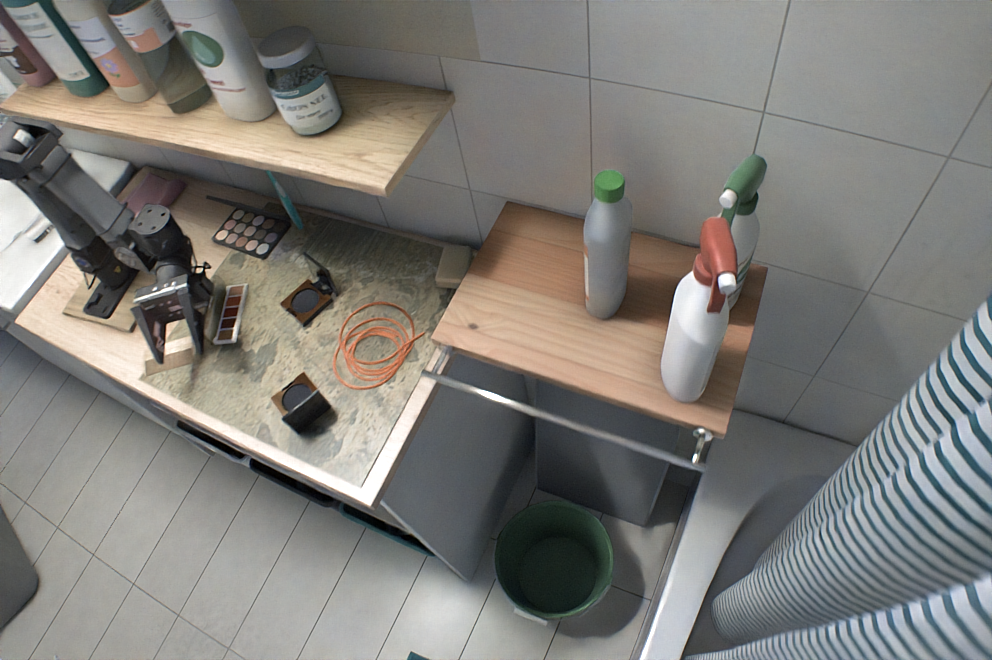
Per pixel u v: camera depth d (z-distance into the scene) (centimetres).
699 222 81.5
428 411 98.7
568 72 70.3
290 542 172.3
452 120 85.5
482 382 119.6
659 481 138.6
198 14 67.9
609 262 70.6
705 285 57.6
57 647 162.3
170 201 128.7
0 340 233.4
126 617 165.3
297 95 72.7
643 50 63.4
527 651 148.4
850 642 38.1
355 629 156.9
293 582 165.9
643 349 78.1
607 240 67.3
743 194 59.7
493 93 78.1
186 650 158.4
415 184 102.2
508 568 148.9
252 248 117.2
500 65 73.6
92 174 141.9
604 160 79.8
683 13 57.7
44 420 207.9
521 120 80.1
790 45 55.3
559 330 81.4
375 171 73.5
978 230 61.4
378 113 79.5
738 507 107.1
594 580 155.2
